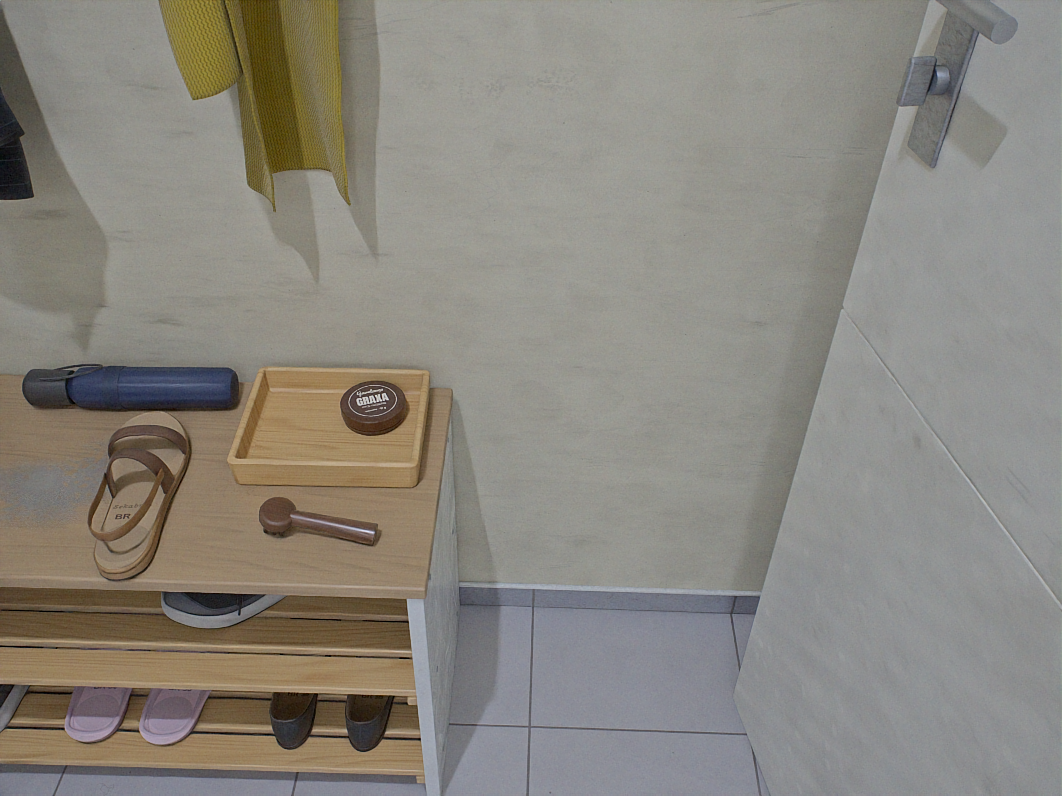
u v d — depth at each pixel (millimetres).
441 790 1294
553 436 1299
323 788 1302
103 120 1018
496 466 1339
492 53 960
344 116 1008
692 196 1058
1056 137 640
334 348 1209
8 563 1000
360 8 935
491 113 1001
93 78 989
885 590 929
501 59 964
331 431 1148
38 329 1202
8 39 965
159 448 1113
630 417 1273
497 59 964
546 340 1193
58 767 1319
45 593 1223
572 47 955
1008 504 730
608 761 1339
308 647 1170
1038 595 707
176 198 1076
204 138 1028
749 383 1230
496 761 1336
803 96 982
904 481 873
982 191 721
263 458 1111
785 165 1032
